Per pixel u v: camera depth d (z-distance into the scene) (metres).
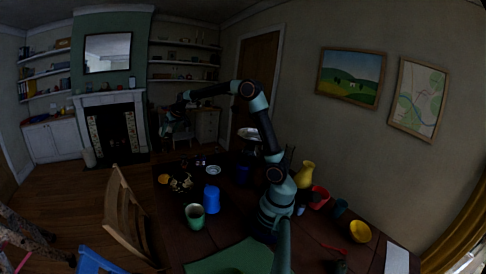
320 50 0.986
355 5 0.586
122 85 1.631
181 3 1.399
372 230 0.436
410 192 0.480
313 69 1.091
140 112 1.914
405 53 0.421
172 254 0.356
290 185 0.401
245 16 1.703
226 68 2.376
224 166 0.922
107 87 1.420
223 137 2.769
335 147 1.025
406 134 0.526
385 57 0.547
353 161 0.893
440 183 0.279
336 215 0.536
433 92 0.311
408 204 0.478
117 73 1.517
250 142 0.874
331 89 0.979
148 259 0.403
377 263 0.270
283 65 1.368
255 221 0.487
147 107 1.896
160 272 0.482
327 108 1.050
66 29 0.814
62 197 0.825
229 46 2.205
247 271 0.339
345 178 0.954
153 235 0.626
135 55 1.569
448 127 0.243
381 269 0.237
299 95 1.273
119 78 1.564
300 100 1.273
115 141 2.070
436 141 0.329
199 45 2.159
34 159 0.847
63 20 0.674
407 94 0.480
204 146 2.751
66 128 1.242
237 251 0.408
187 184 0.591
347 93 0.869
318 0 0.823
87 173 1.348
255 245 0.436
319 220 0.549
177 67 2.211
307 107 1.219
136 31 1.414
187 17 1.902
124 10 1.144
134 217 0.547
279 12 1.227
